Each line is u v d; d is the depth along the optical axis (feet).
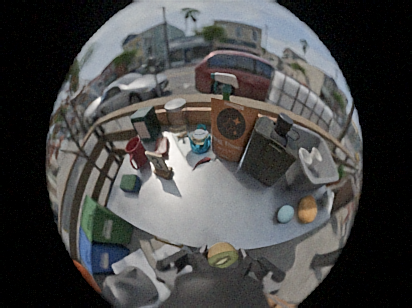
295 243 2.251
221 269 0.240
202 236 0.858
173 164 1.333
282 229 0.782
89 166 2.027
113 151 3.465
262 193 1.059
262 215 0.920
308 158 0.969
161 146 1.399
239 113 0.869
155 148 1.385
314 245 1.672
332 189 1.300
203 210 1.006
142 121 1.262
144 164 1.351
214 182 1.177
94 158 2.293
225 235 0.851
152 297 0.504
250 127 0.903
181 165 1.320
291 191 1.015
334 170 0.618
